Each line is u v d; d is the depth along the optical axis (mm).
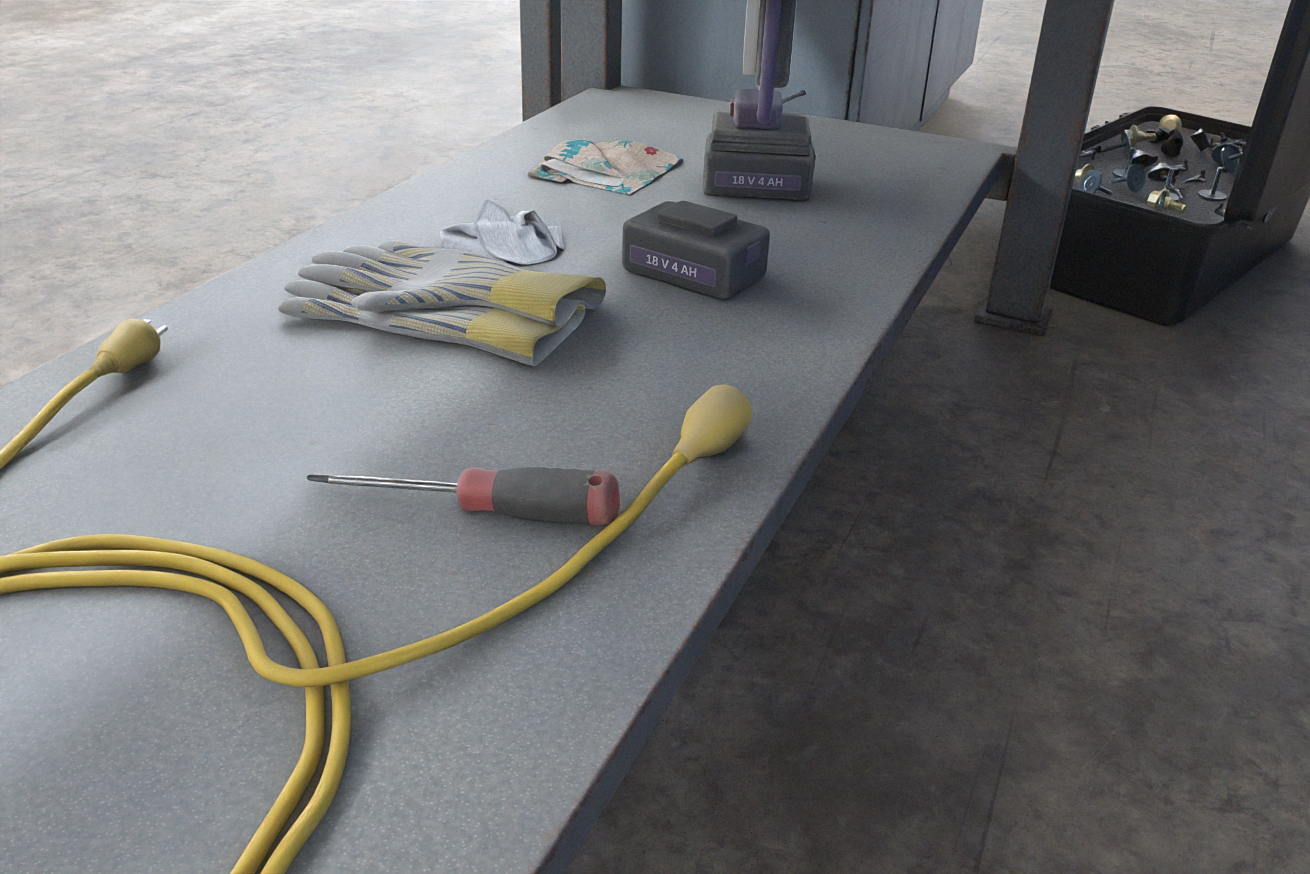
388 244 1065
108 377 876
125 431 812
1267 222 1652
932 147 1437
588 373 909
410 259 1033
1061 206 1430
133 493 749
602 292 1014
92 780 550
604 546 711
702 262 1022
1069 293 1619
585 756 574
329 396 864
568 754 575
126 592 666
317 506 745
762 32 1136
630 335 968
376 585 680
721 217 1043
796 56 1638
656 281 1063
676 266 1039
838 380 915
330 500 751
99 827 527
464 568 697
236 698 599
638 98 1573
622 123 1474
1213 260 1523
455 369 907
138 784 549
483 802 548
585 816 559
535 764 569
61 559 672
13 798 539
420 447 809
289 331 951
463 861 519
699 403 802
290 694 603
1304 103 1381
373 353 924
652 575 698
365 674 601
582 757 574
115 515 729
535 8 1638
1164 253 1498
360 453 800
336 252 1019
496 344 916
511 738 583
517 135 1416
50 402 808
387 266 1016
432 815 540
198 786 549
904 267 1112
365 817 538
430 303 954
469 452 806
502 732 586
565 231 1158
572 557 696
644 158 1332
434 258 1030
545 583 673
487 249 1092
